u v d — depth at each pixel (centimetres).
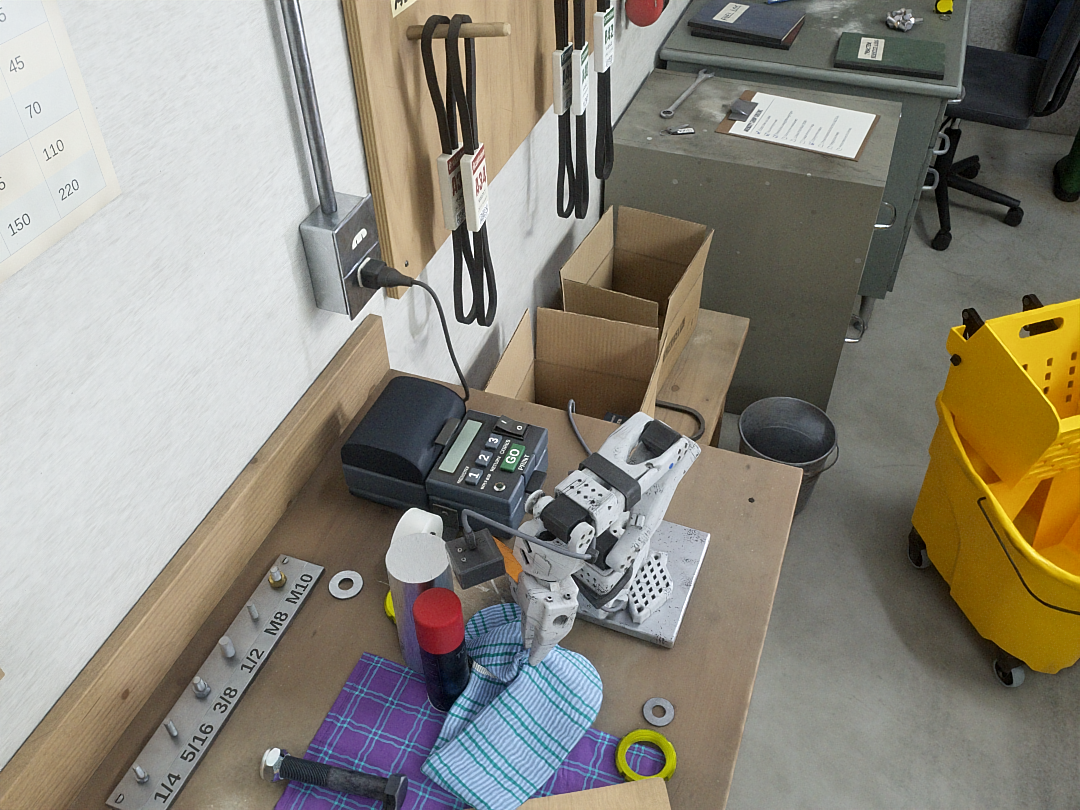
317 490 114.9
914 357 267.6
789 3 260.1
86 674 87.0
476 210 125.2
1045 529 200.7
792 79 234.6
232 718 93.4
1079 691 192.4
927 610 206.9
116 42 74.5
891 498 230.2
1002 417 178.3
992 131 361.2
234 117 90.2
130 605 92.3
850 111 220.4
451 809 86.4
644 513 89.7
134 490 88.9
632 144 211.9
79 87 71.9
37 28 67.2
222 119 88.6
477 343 167.7
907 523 224.5
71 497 81.3
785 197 206.5
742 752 184.3
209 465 99.4
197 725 92.1
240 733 92.3
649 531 89.8
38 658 82.0
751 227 214.2
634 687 95.1
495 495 104.2
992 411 180.7
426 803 86.8
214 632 100.6
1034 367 183.0
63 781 85.6
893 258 256.3
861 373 263.1
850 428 247.7
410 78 117.2
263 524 108.4
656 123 218.8
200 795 87.9
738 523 110.1
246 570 106.4
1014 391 173.1
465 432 111.3
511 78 148.6
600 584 91.2
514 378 169.3
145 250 82.9
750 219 213.0
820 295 219.4
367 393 126.0
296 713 93.7
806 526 224.4
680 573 103.3
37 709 83.3
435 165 129.7
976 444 188.1
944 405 194.8
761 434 230.1
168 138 82.4
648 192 217.7
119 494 87.0
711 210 215.0
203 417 96.5
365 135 112.8
